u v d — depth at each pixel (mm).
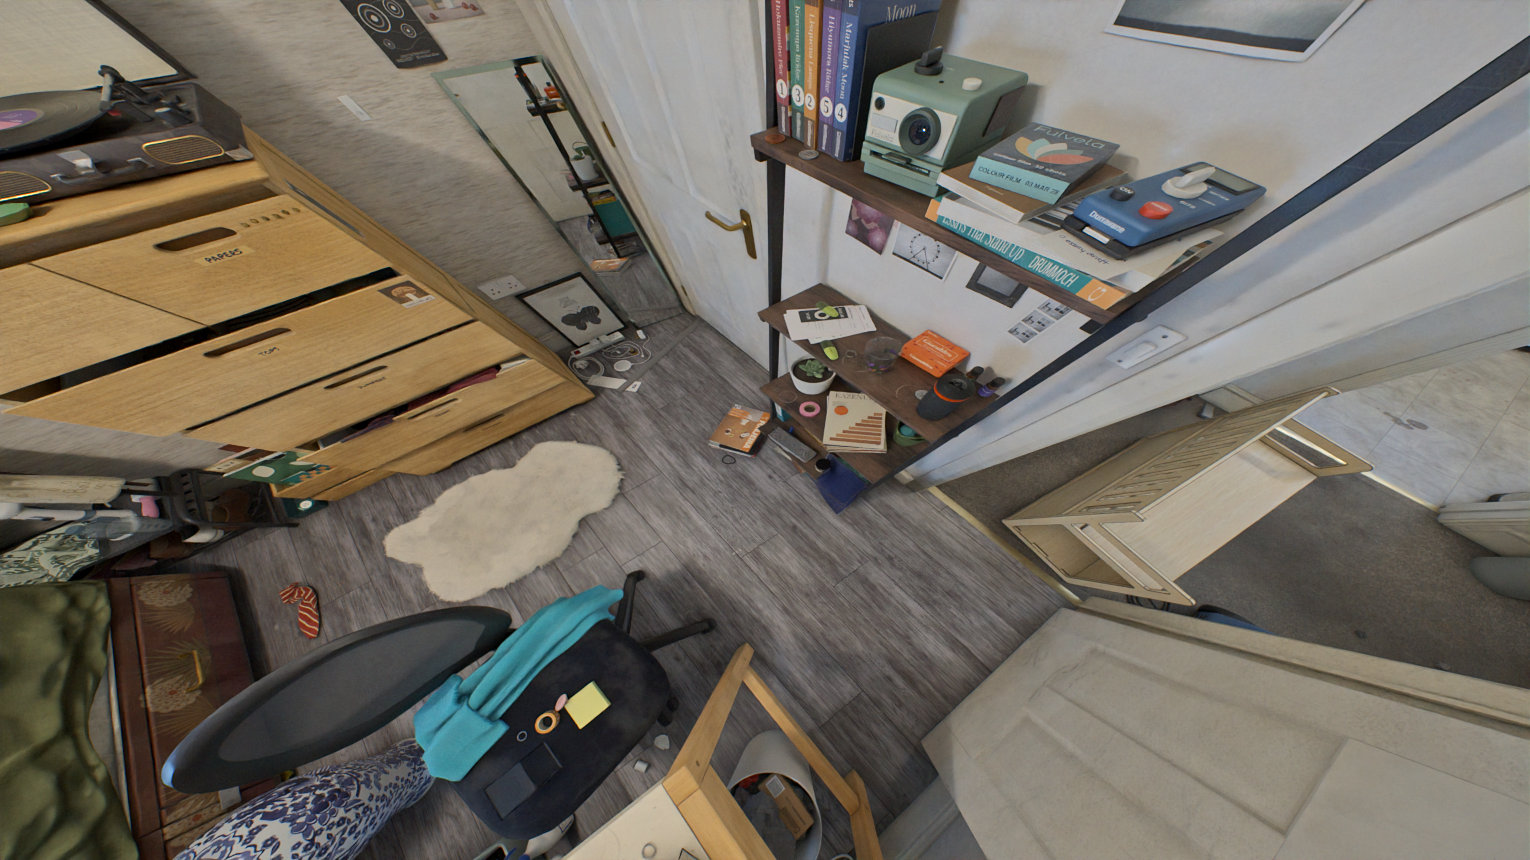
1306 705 649
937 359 685
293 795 869
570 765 788
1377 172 261
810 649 1285
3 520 1231
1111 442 1667
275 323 855
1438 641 1283
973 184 324
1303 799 556
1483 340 1089
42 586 1029
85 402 785
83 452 1202
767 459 1638
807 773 1009
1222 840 563
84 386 765
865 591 1374
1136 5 279
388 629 634
